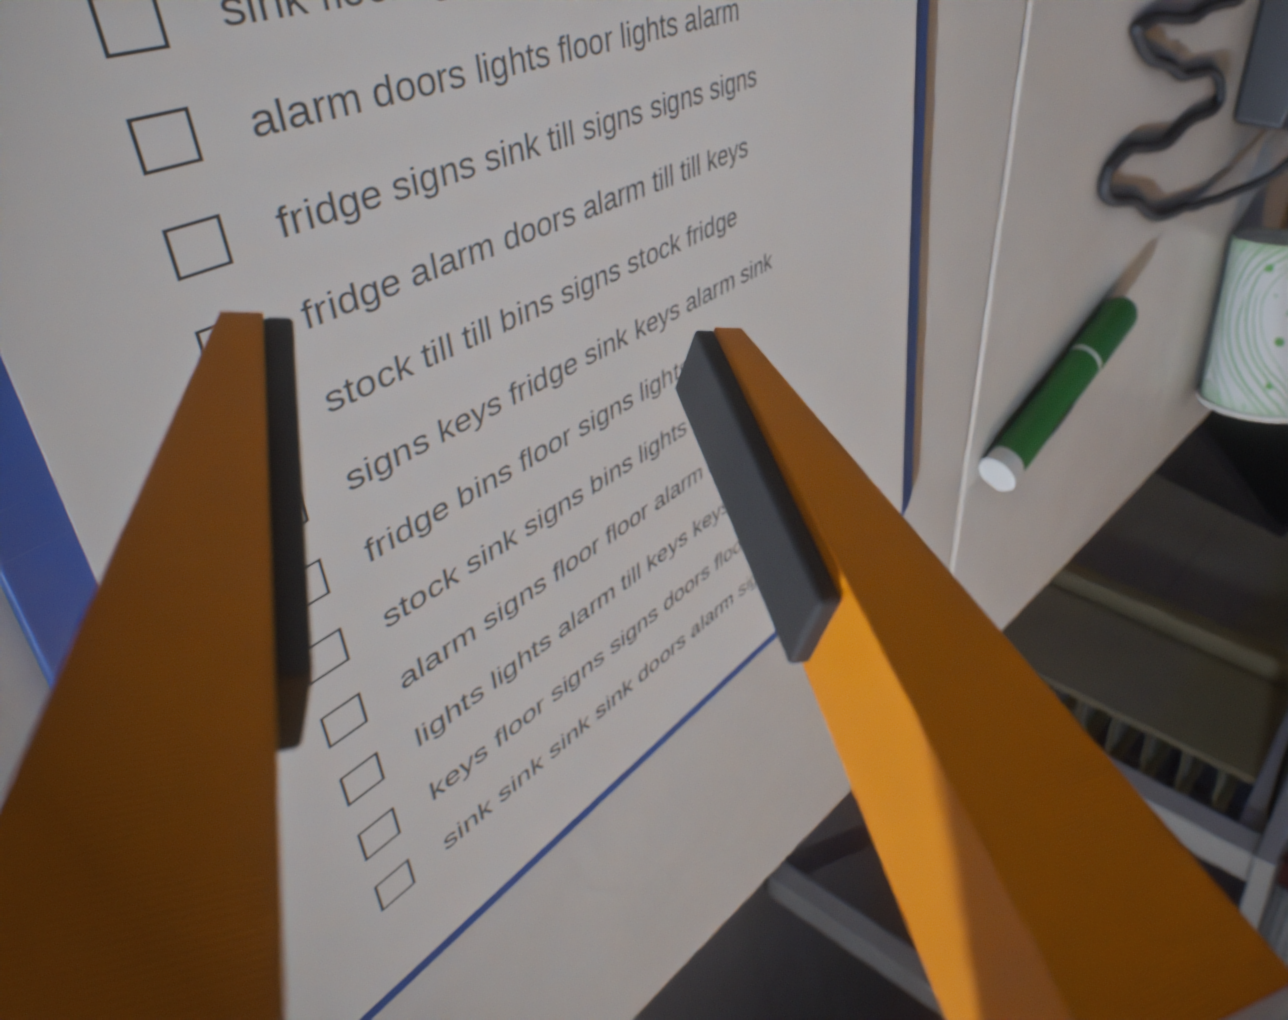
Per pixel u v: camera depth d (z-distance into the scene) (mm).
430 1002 235
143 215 140
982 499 433
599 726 252
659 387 237
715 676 289
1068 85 392
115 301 139
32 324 132
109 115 133
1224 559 2804
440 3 167
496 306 192
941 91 315
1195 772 2357
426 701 204
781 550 82
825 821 2335
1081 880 64
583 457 222
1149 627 2644
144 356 144
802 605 79
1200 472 1144
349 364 171
